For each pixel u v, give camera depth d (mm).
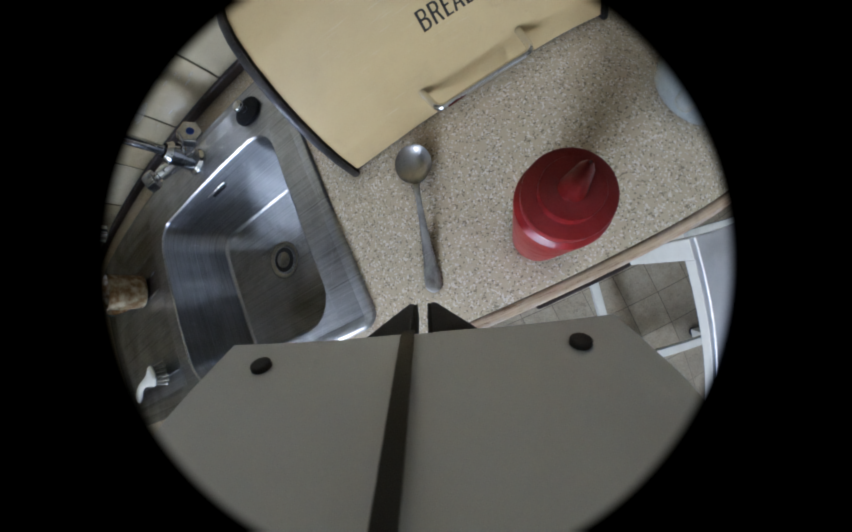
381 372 70
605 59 272
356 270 360
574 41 284
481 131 317
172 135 502
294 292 582
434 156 334
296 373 72
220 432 54
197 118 501
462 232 319
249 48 233
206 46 387
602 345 68
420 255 335
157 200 538
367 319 351
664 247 390
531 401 56
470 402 58
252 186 542
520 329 80
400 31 237
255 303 620
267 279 610
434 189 333
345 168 342
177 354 501
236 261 647
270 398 64
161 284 517
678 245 349
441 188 330
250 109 433
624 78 266
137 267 573
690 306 889
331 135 298
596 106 276
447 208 326
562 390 57
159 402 525
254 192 561
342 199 375
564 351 69
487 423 52
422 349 77
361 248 362
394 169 351
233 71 453
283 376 71
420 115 320
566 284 282
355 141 315
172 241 541
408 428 53
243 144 445
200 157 473
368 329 354
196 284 557
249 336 613
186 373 479
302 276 577
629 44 262
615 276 987
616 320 77
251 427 55
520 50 285
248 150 459
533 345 73
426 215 335
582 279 277
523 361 67
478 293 311
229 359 80
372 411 58
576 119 283
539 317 1071
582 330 76
